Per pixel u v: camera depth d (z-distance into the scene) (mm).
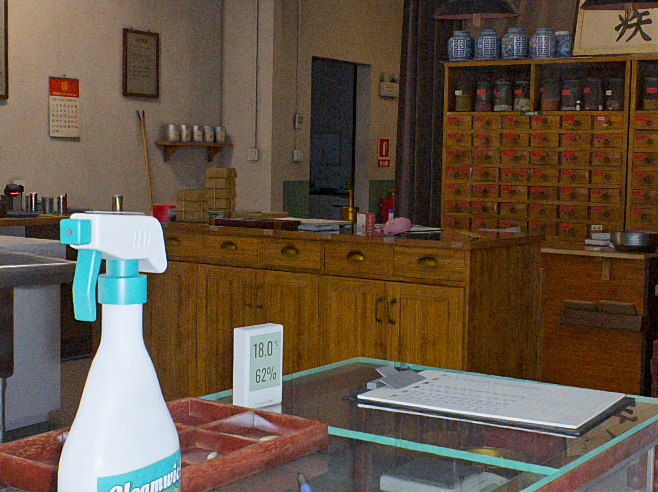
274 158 8497
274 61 8424
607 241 5535
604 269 5332
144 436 745
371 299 4558
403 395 1414
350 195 6510
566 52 6865
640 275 5255
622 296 5311
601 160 6516
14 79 7021
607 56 6563
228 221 5024
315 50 8858
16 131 7059
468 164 7022
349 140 12523
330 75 12633
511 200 6866
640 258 5097
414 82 8067
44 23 7194
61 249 5158
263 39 8444
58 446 1116
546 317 5540
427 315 4411
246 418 1214
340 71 12553
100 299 746
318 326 4720
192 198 5178
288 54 8565
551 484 1096
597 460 1200
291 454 1121
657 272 5341
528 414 1320
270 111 8443
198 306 5093
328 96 12664
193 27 8384
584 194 6595
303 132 8790
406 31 8076
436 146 7944
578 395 1435
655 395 3753
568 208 6655
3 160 6988
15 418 5029
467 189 7036
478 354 4428
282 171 8591
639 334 5274
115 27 7717
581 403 1389
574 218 6637
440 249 4383
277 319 4841
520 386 1486
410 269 4466
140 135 7985
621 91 6849
